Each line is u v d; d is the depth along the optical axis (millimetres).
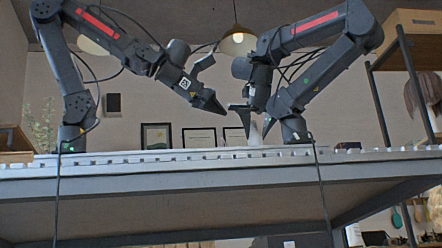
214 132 4215
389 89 4779
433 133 1792
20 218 1183
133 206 1176
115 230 1486
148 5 3953
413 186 1156
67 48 998
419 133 4617
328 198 1322
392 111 4672
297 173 949
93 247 1562
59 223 1292
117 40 1040
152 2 3920
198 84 1080
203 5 4026
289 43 1073
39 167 868
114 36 1044
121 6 3930
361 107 4628
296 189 1171
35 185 862
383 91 4756
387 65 2250
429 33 2005
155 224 1452
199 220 1460
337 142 4415
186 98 1083
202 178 915
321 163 961
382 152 986
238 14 4202
